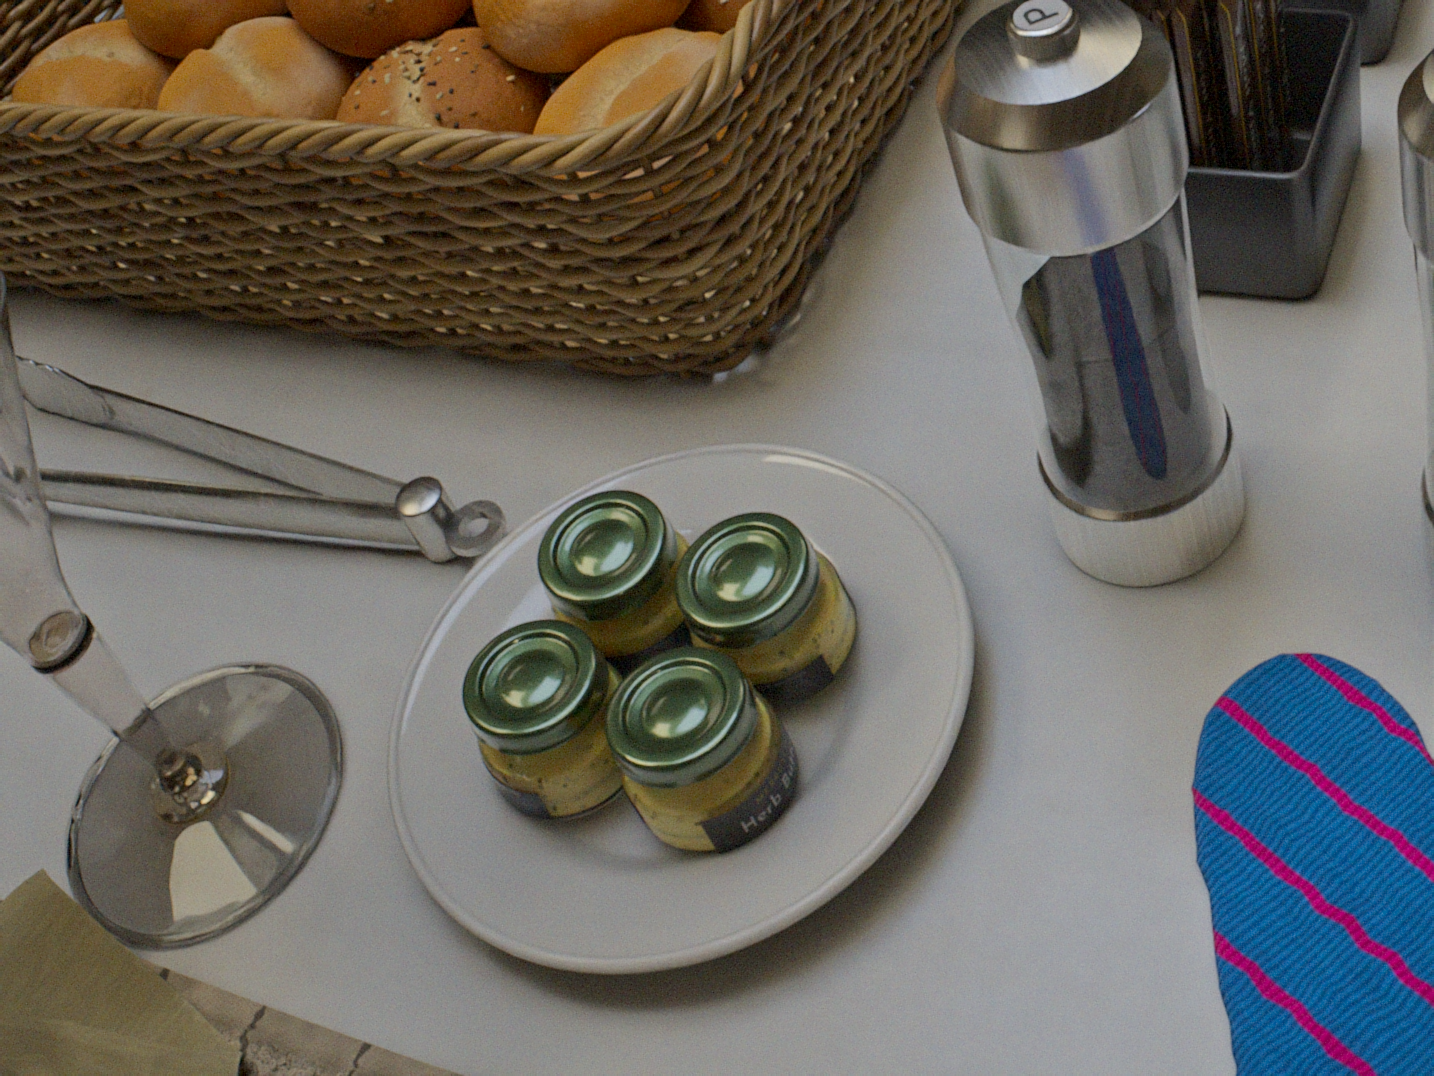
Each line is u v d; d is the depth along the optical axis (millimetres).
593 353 546
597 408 544
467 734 438
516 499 518
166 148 510
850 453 522
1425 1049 374
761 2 504
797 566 435
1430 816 417
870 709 439
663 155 481
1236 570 480
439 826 415
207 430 525
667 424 536
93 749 455
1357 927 397
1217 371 535
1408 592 470
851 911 412
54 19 691
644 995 397
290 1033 385
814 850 407
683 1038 389
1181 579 479
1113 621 471
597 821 427
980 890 415
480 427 541
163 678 473
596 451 530
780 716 448
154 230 546
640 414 540
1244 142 528
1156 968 397
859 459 520
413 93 585
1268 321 549
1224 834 418
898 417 531
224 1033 385
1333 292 555
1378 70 636
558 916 396
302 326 574
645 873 408
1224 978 390
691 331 528
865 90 644
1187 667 458
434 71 584
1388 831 415
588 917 396
